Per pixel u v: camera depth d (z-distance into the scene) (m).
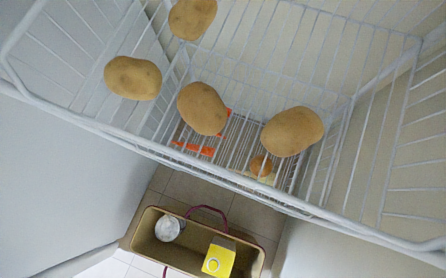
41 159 0.373
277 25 0.435
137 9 0.459
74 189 0.473
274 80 0.614
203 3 0.280
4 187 0.339
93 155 0.491
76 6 0.337
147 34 0.518
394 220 0.312
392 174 0.351
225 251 0.619
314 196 0.646
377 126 0.449
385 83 0.473
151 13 0.547
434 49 0.368
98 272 0.816
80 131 0.430
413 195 0.297
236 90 0.756
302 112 0.244
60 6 0.317
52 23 0.314
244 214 0.856
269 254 0.821
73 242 0.538
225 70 0.662
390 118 0.414
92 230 0.597
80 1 0.340
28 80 0.311
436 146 0.292
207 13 0.285
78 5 0.339
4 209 0.354
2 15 0.272
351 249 0.383
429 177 0.284
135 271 0.815
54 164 0.401
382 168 0.382
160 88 0.274
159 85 0.269
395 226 0.307
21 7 0.282
